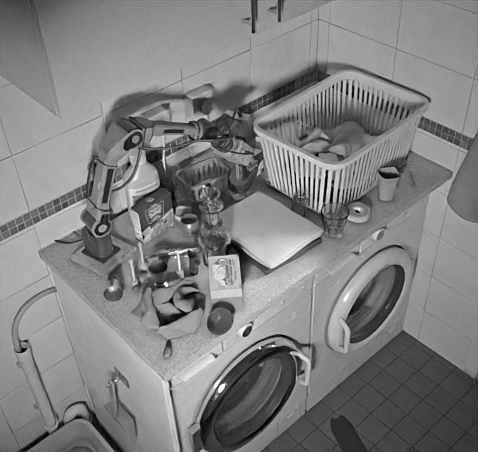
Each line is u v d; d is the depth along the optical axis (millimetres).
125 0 1467
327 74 2547
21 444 2463
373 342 2748
